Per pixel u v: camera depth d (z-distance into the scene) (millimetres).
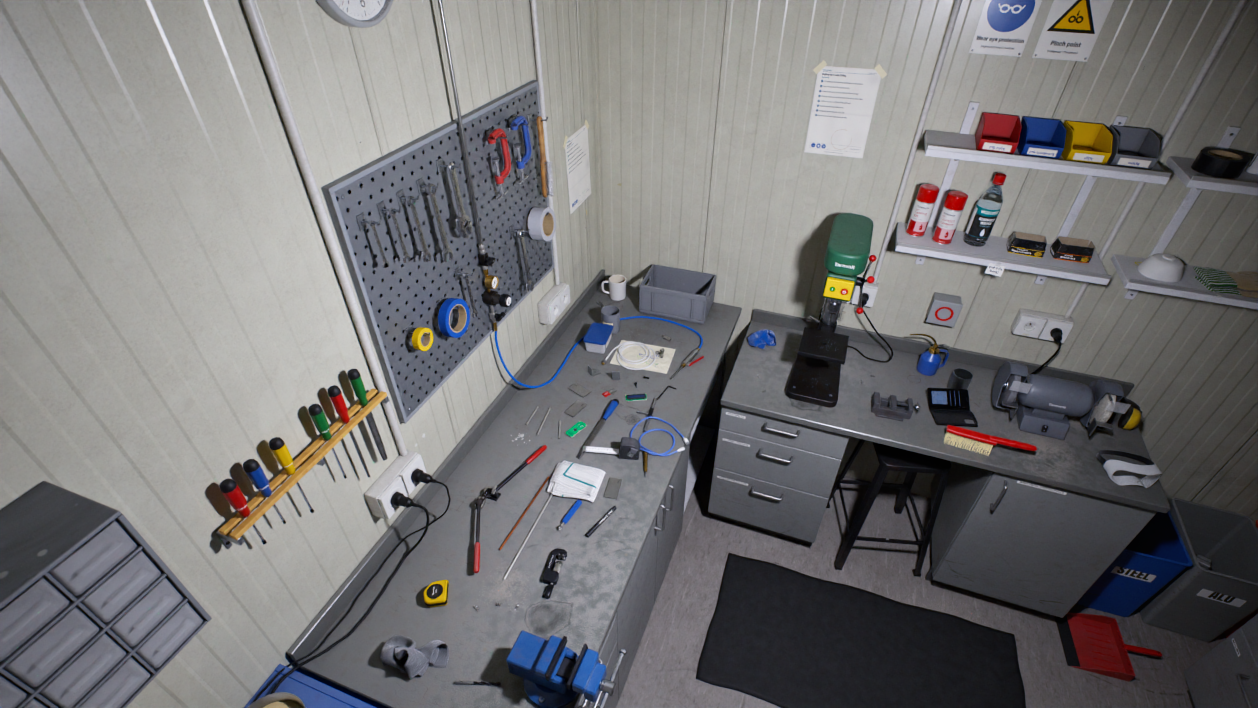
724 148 2357
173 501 1100
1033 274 2233
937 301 2346
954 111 2014
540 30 1911
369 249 1394
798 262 2533
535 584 1669
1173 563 2290
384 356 1527
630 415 2199
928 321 2408
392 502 1631
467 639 1547
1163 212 1977
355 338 1445
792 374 2418
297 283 1249
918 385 2414
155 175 948
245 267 1130
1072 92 1874
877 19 1938
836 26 1988
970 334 2456
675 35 2176
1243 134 1791
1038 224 2128
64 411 903
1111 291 2174
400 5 1342
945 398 2314
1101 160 1795
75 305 885
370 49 1291
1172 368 2258
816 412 2289
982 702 2278
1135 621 2538
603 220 2746
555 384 2332
